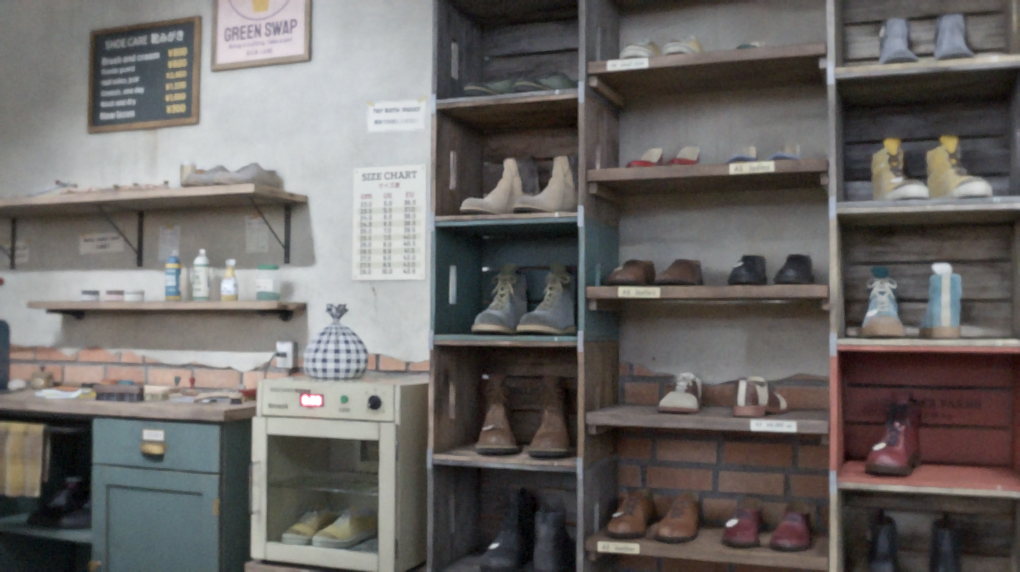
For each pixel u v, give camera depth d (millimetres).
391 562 2665
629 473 2883
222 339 3410
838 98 2488
